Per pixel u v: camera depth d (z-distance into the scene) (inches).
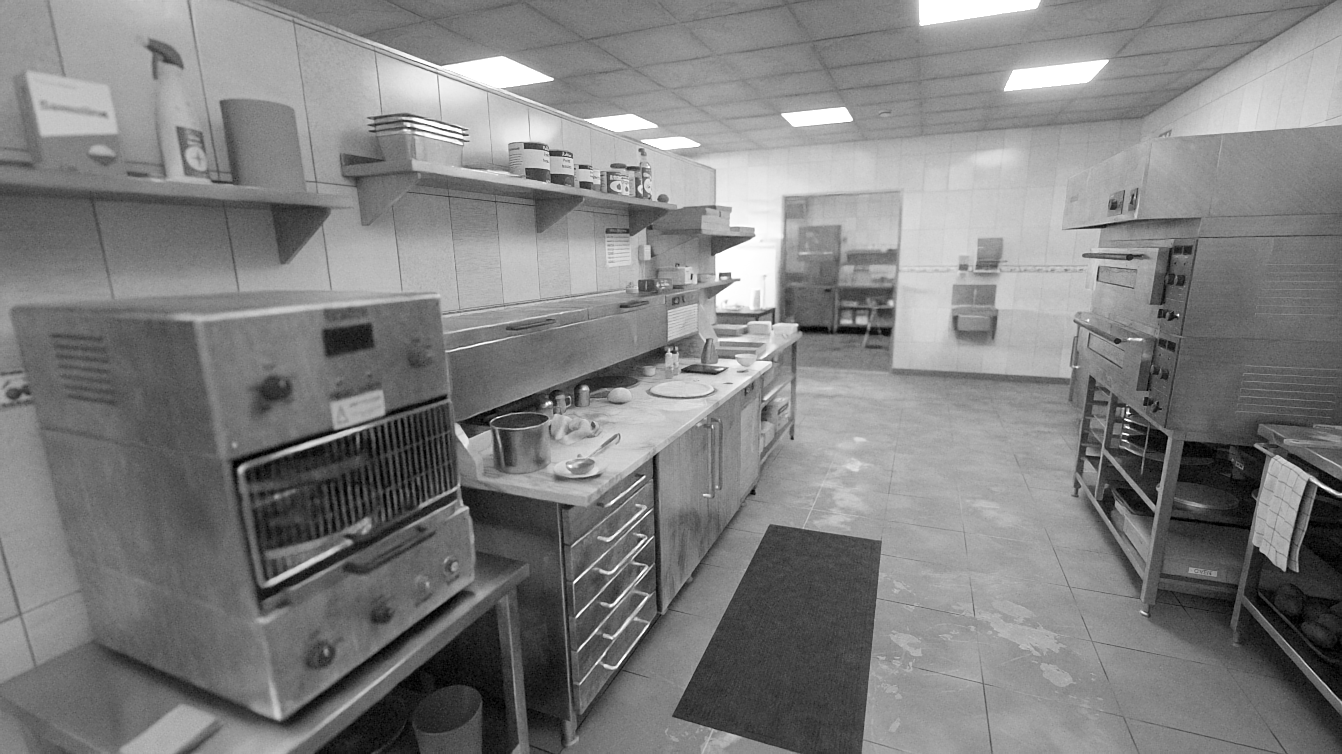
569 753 71.35
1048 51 148.72
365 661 46.02
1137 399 101.08
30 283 45.25
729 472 114.53
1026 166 245.39
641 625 82.38
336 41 66.66
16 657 45.99
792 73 163.57
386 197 68.73
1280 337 81.86
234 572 37.48
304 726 39.73
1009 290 257.04
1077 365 197.32
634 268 138.60
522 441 66.70
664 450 83.79
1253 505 93.60
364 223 70.89
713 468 99.35
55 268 46.49
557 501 62.47
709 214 141.94
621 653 77.05
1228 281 82.78
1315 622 75.08
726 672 84.41
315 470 44.38
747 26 129.14
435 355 50.23
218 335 34.62
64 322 39.22
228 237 57.82
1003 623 94.79
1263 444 81.42
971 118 224.64
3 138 43.39
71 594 48.82
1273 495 75.51
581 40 135.82
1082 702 78.11
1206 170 81.25
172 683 43.95
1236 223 81.18
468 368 68.46
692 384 110.43
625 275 134.70
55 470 44.13
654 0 114.80
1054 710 76.84
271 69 60.42
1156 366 92.70
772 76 166.11
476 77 163.08
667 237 140.99
